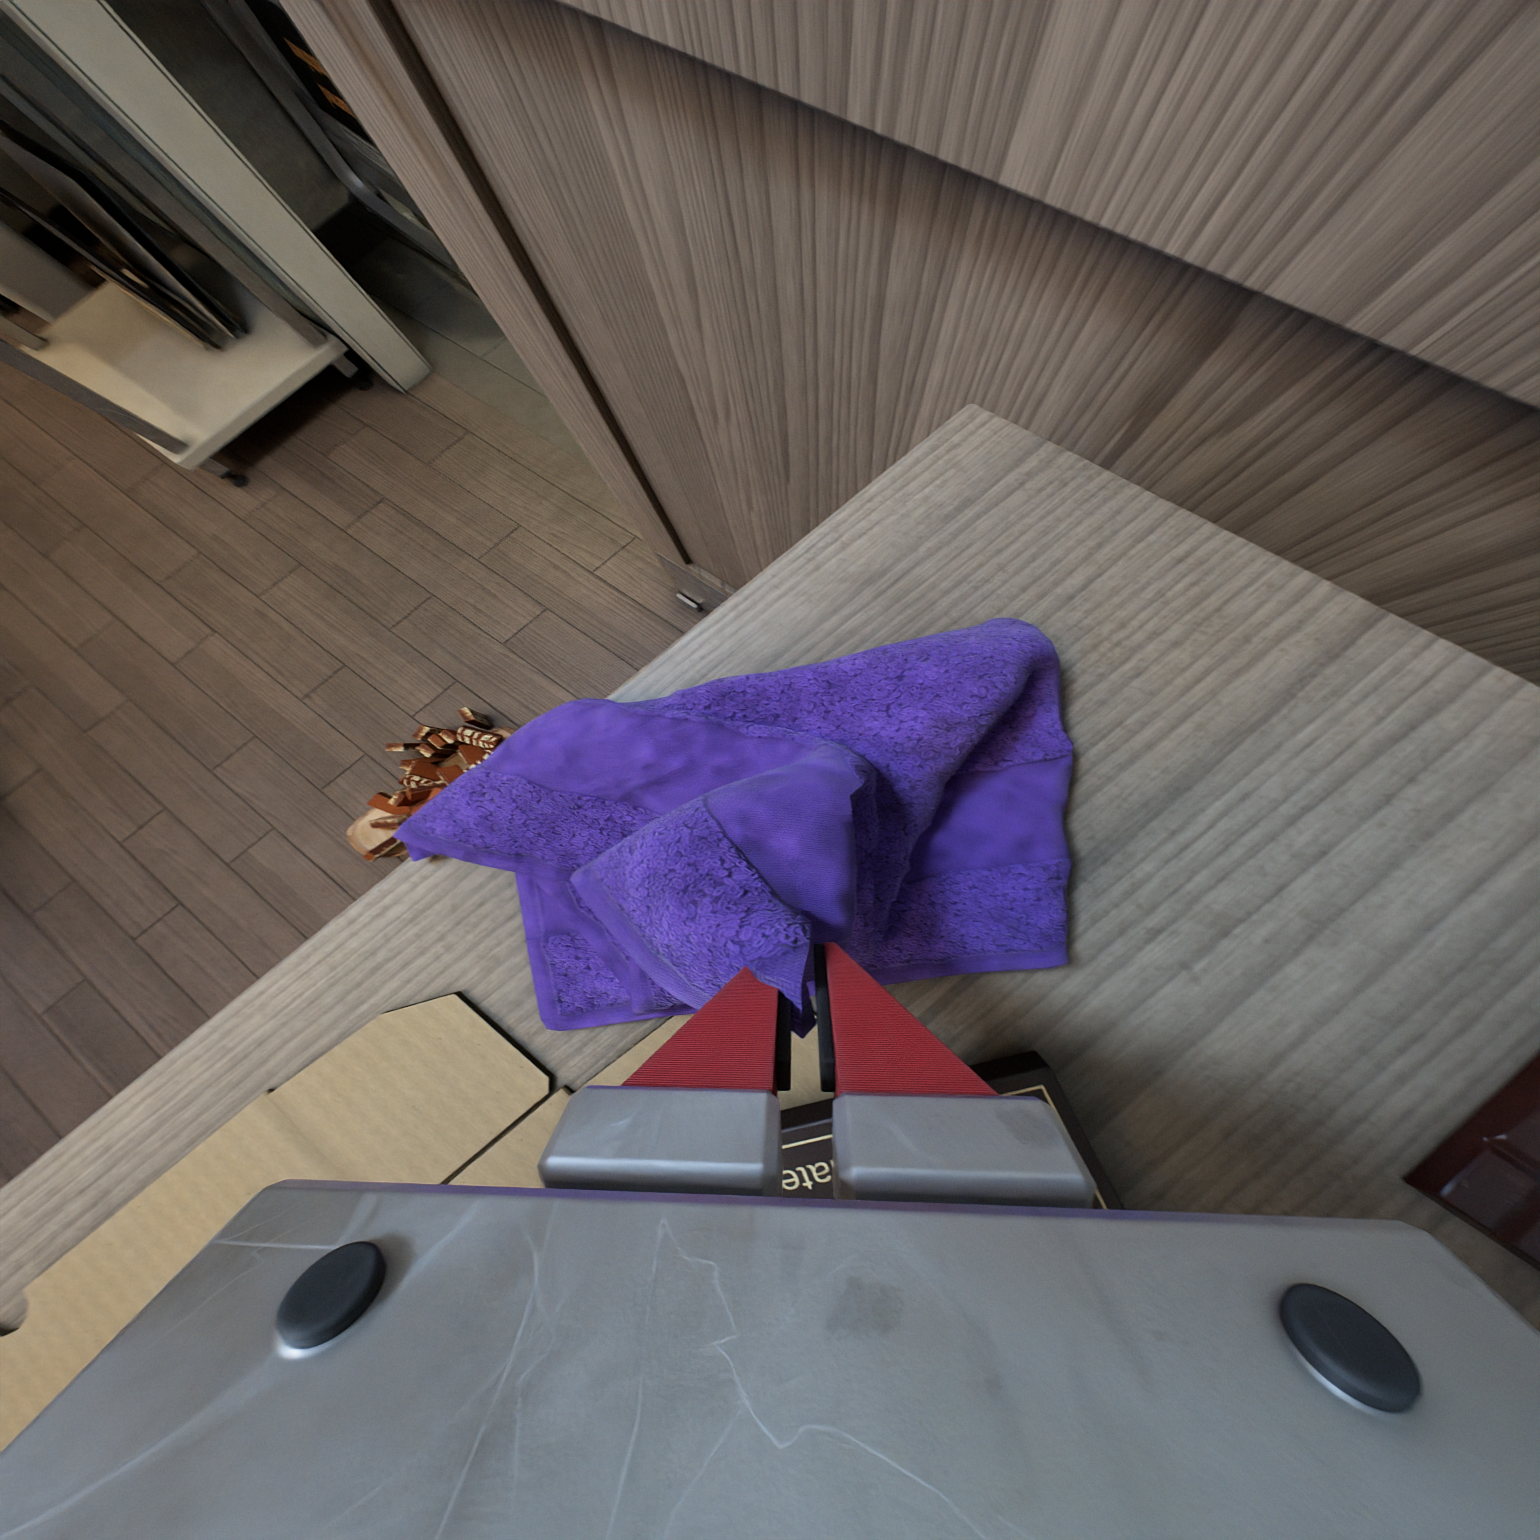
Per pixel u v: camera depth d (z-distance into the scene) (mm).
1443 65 110
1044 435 258
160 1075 184
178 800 1207
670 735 154
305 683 1225
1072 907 164
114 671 1281
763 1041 73
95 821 1219
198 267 1294
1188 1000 157
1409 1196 144
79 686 1284
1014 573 183
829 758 135
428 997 179
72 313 1311
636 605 1175
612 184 283
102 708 1268
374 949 183
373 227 1436
